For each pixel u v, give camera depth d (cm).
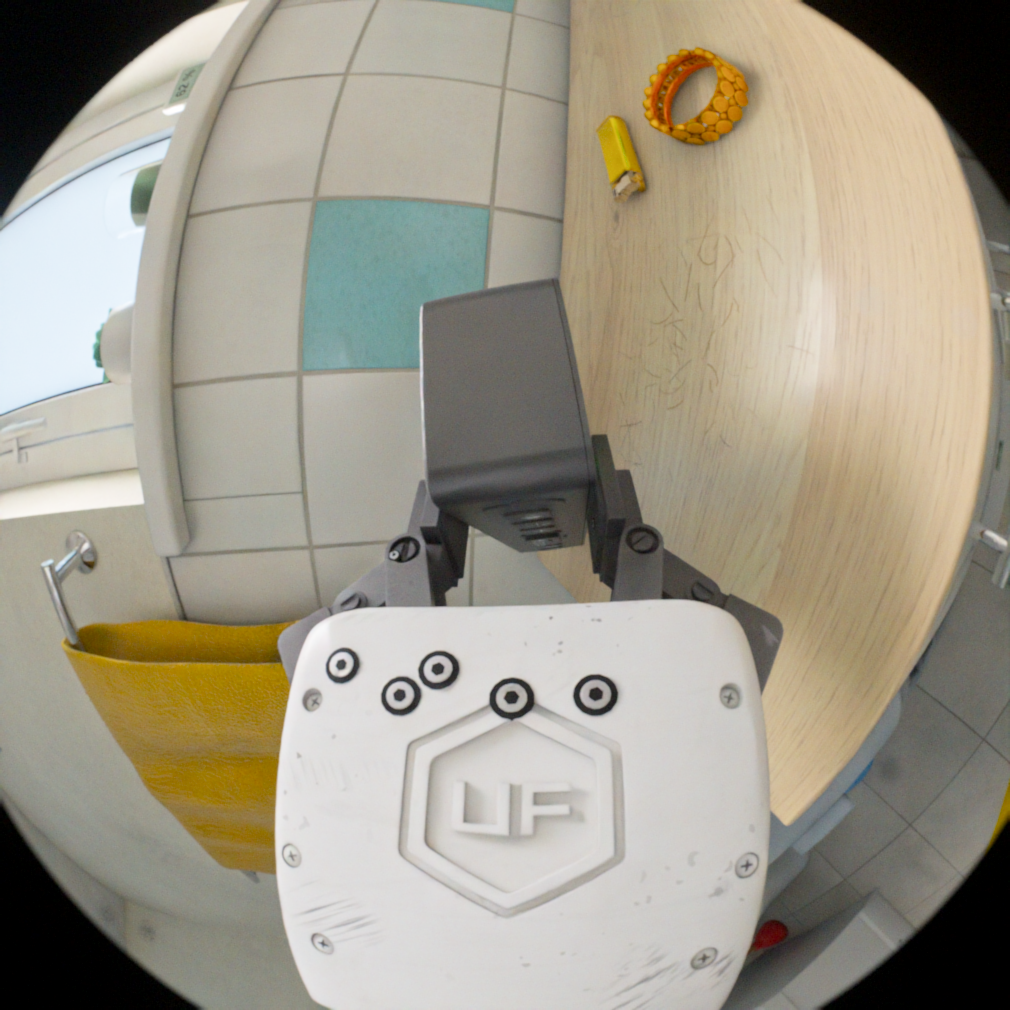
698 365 19.4
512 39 20.9
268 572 33.3
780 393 14.8
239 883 49.4
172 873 42.6
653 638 7.5
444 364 11.0
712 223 16.1
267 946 60.5
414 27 17.5
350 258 27.0
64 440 30.3
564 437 10.1
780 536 15.6
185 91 13.5
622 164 19.4
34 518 21.0
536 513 12.5
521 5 18.1
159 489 24.6
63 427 30.0
